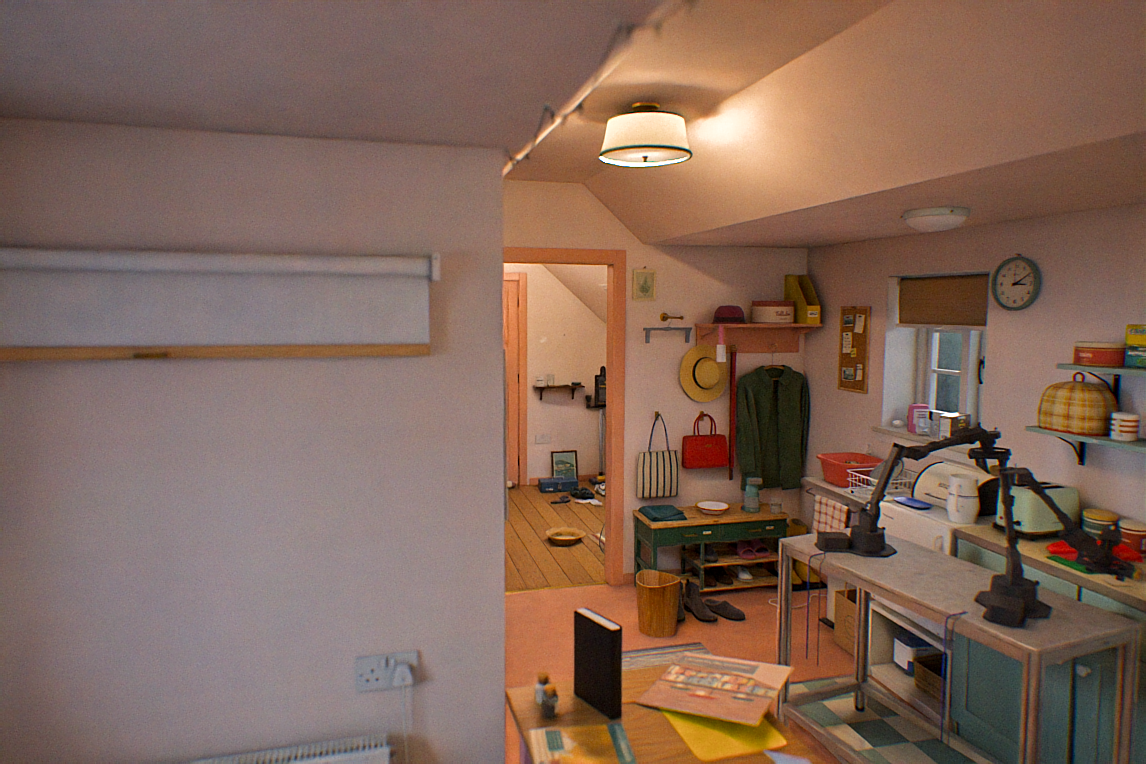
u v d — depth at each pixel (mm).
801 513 5112
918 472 4012
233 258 1649
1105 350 2828
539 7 974
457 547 1905
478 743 1967
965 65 1852
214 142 1679
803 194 2865
